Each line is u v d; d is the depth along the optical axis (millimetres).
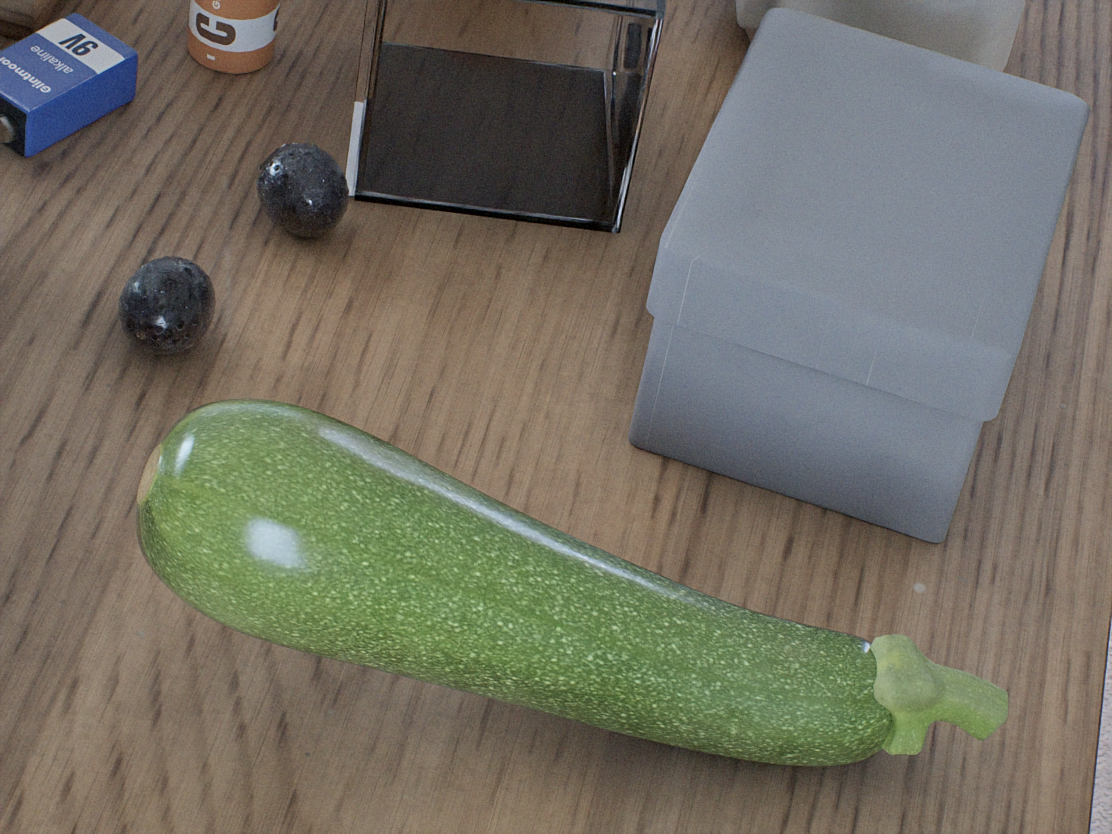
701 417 771
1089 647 756
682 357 761
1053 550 780
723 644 686
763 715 688
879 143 782
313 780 687
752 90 790
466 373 797
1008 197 772
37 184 828
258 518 641
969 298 739
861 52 810
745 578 756
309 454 649
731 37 929
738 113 782
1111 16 969
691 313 748
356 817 681
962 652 748
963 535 779
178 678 704
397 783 690
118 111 857
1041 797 716
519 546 669
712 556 760
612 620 675
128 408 768
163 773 682
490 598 662
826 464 769
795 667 691
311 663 713
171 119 858
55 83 833
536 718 711
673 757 709
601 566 681
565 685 675
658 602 683
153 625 715
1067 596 768
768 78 795
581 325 818
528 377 800
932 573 767
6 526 731
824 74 802
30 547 728
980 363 730
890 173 774
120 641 710
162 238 819
